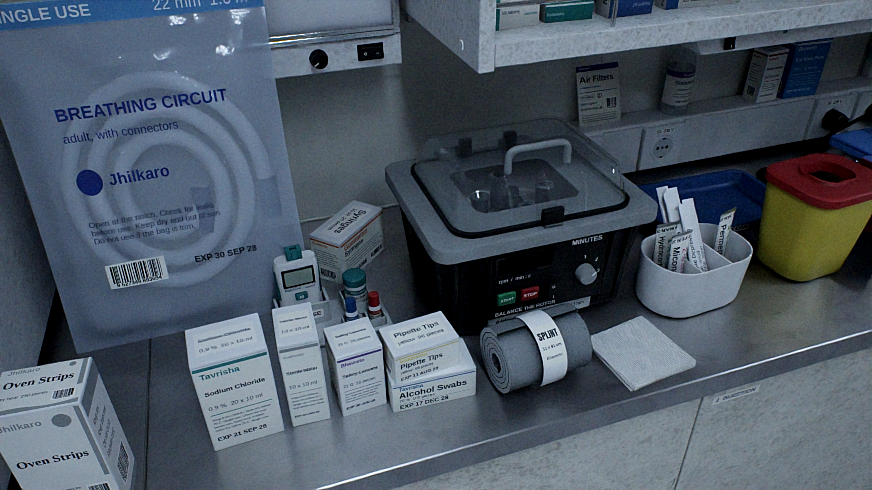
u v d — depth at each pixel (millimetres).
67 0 726
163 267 836
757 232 1080
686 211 916
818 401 963
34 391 587
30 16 721
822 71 1337
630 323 884
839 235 920
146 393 803
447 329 755
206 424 707
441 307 857
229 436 723
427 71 1061
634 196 852
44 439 586
